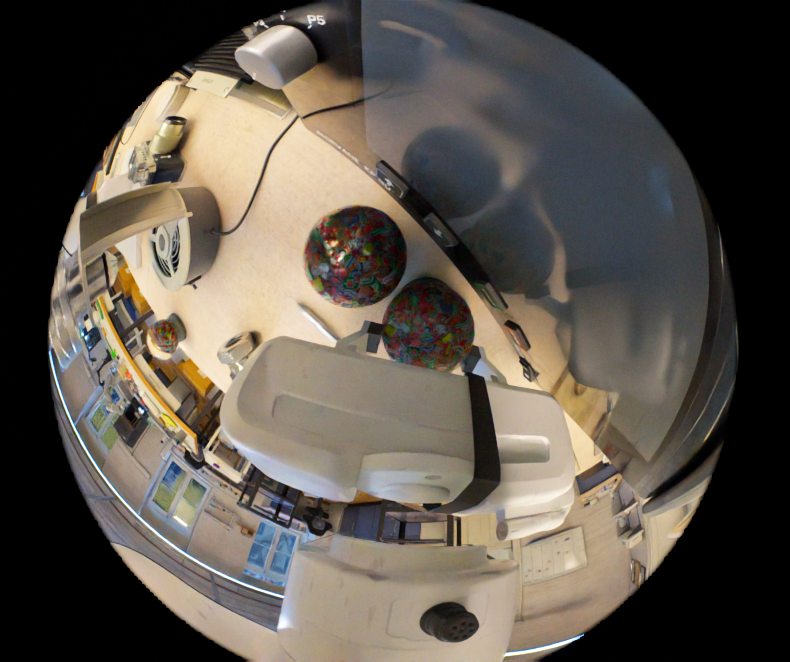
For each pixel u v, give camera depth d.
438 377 0.115
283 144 0.132
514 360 0.237
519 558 1.398
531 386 0.256
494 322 0.215
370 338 0.152
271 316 0.243
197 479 2.330
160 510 1.216
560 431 0.094
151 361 2.261
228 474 1.368
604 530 0.835
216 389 1.695
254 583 1.497
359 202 0.167
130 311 1.121
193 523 1.651
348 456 0.071
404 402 0.099
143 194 0.063
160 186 0.080
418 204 0.109
